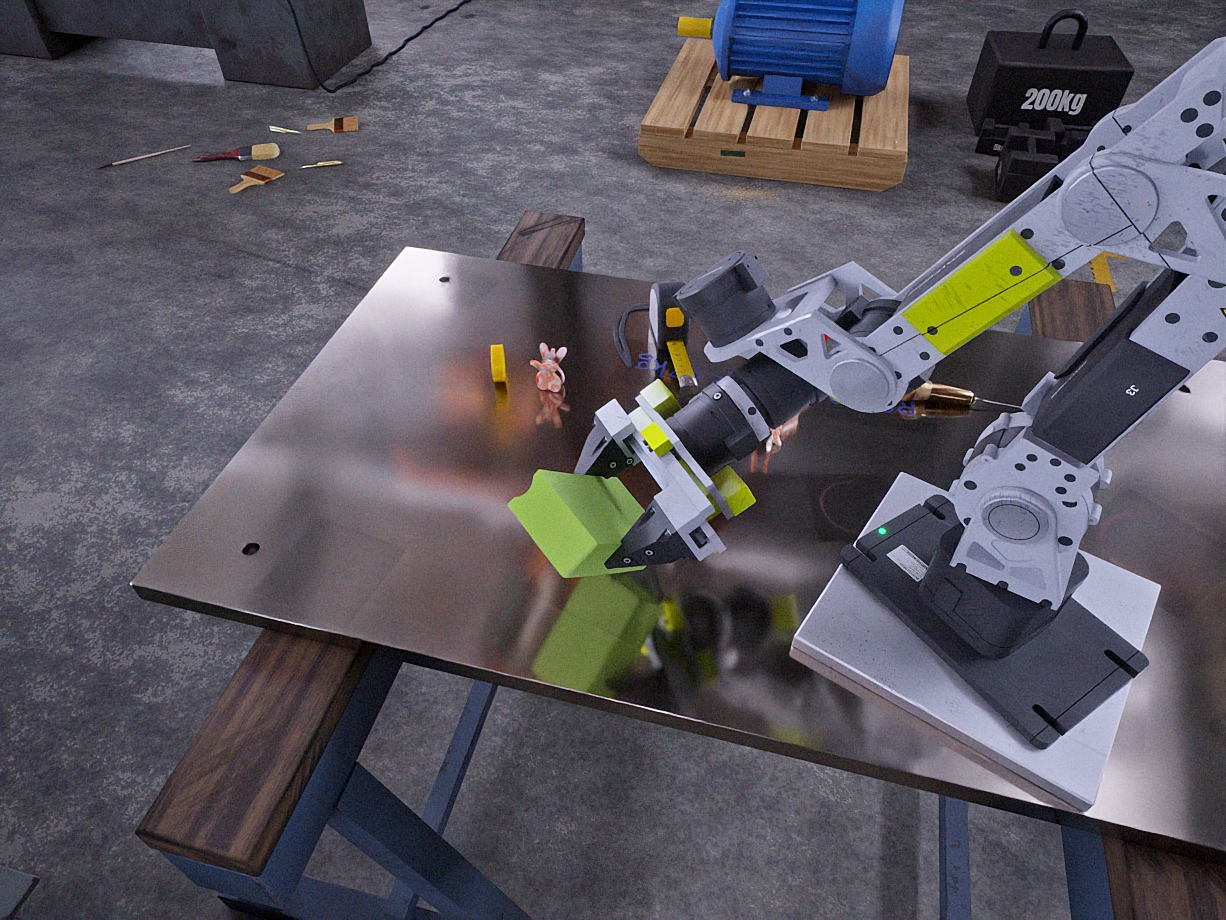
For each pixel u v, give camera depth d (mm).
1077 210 416
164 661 1395
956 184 2559
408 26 3604
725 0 2567
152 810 606
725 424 621
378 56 3355
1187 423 857
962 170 2624
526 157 2714
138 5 3085
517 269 1072
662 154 2627
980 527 577
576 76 3198
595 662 663
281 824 617
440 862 828
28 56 3340
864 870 1154
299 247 2326
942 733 620
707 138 2552
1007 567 586
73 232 2388
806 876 1149
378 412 878
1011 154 2397
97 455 1744
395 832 774
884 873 1151
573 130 2857
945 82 3123
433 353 949
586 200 2508
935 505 745
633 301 1019
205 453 1746
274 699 668
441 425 863
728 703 637
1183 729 621
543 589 714
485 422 865
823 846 1177
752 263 592
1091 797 570
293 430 859
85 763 1272
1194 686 646
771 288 2168
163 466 1720
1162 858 579
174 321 2080
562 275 1061
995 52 2688
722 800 1223
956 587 631
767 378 621
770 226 2392
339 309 2113
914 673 637
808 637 660
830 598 687
